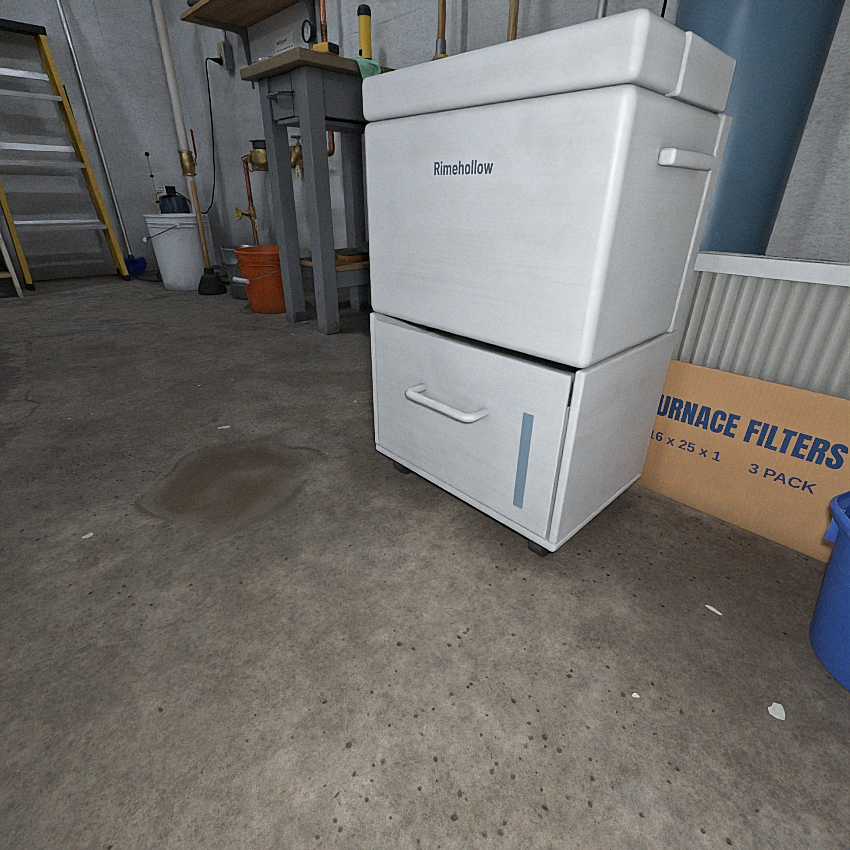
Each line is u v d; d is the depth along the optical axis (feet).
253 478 2.780
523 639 1.795
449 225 1.880
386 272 2.245
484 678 1.648
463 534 2.346
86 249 9.192
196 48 8.639
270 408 3.692
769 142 2.410
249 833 1.243
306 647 1.754
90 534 2.315
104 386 4.072
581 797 1.325
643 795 1.331
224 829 1.250
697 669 1.688
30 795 1.316
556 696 1.592
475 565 2.151
